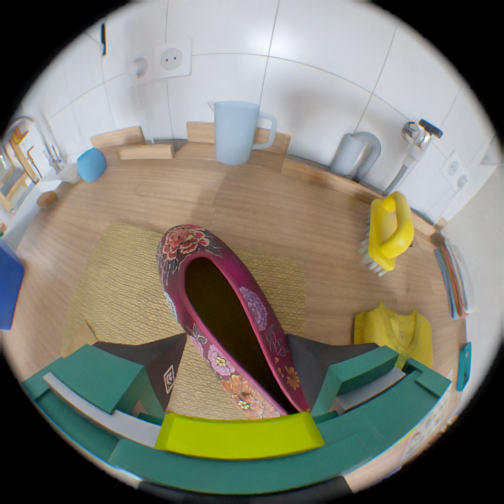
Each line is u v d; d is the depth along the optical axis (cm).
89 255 13.6
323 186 26.0
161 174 23.0
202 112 24.6
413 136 15.3
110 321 10.7
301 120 23.8
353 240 20.5
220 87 19.9
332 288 16.2
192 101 22.4
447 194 21.5
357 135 20.3
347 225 21.9
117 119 23.3
